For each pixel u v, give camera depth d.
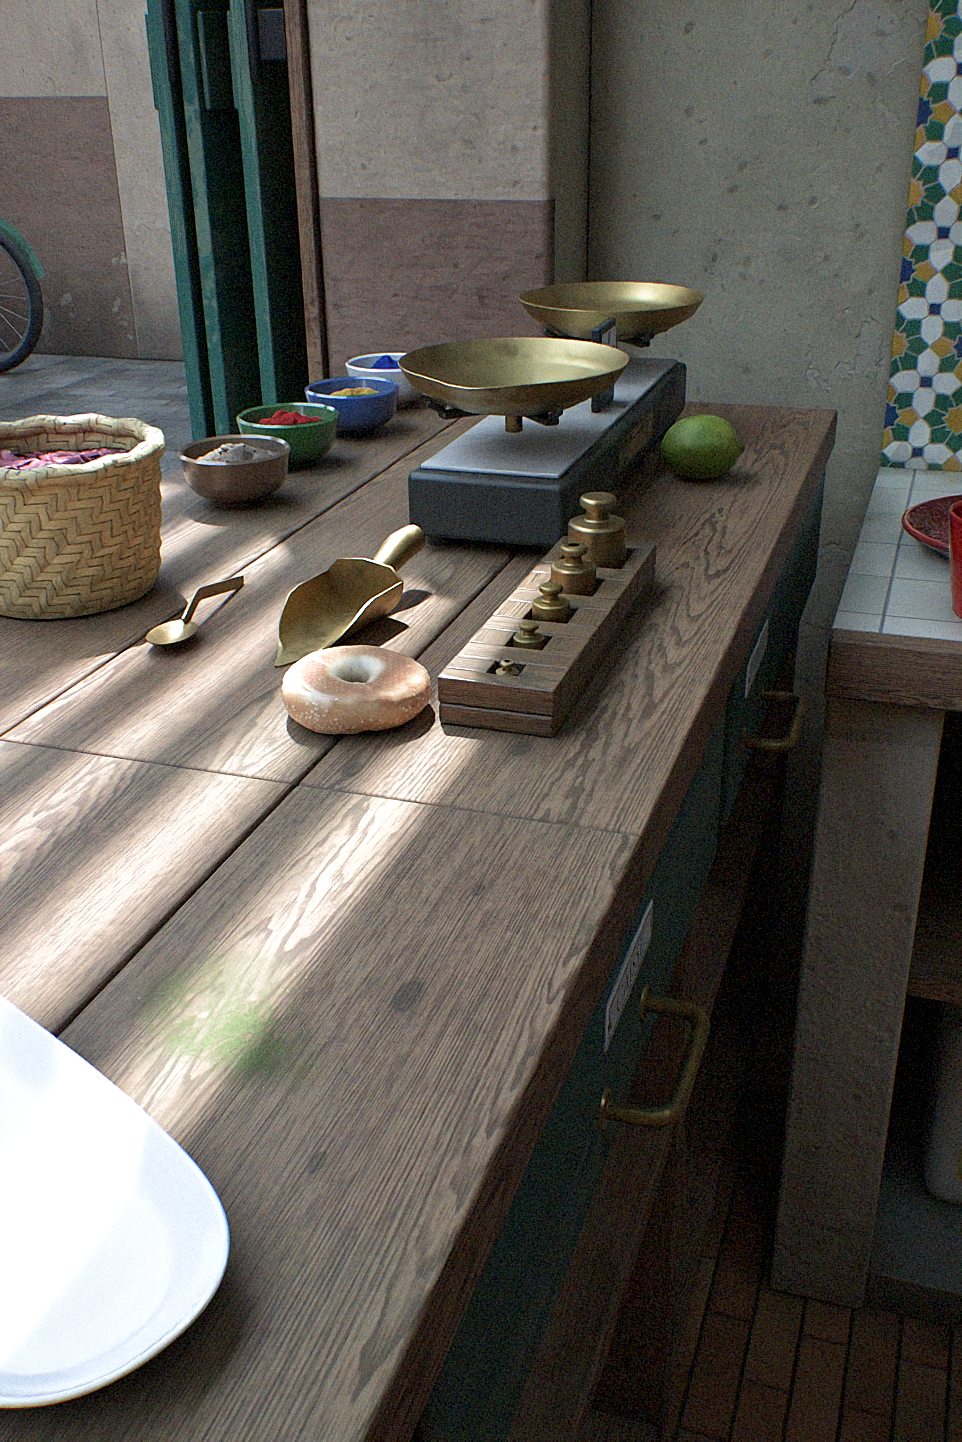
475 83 1.482
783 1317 1.506
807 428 1.409
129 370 6.116
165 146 1.620
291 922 0.623
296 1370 0.411
